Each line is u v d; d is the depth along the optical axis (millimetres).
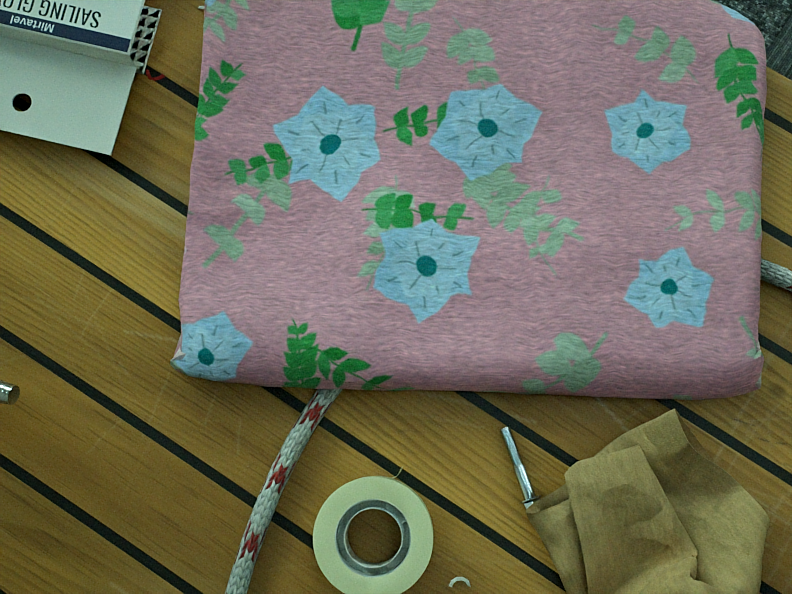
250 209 505
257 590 487
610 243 487
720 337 478
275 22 521
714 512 480
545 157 506
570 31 512
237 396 501
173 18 533
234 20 518
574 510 462
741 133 498
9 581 491
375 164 507
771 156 512
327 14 521
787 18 1411
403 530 479
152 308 509
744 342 477
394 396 499
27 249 516
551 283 485
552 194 498
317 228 502
